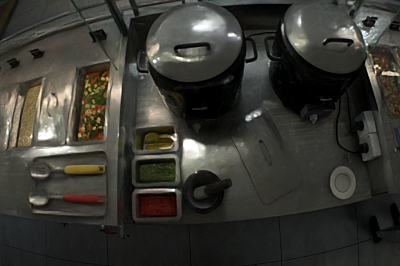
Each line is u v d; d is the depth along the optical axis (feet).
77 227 5.114
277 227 4.828
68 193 2.372
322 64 2.063
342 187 2.650
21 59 3.081
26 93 3.026
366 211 4.694
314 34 2.097
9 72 3.038
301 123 2.957
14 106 2.799
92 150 2.503
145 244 4.924
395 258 4.200
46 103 2.717
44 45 3.093
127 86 2.891
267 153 2.743
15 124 2.772
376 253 4.343
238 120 3.009
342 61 2.027
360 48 2.062
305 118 2.834
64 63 2.921
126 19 3.039
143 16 3.044
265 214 2.669
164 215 2.740
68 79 2.790
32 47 3.125
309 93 2.439
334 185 2.661
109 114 2.615
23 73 2.978
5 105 2.804
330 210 4.813
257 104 3.078
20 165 2.525
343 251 4.492
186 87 2.184
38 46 3.108
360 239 4.517
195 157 2.935
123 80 2.760
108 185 2.374
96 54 2.900
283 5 2.955
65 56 2.958
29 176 2.470
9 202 2.385
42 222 5.189
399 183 2.104
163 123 2.867
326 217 4.777
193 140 3.000
